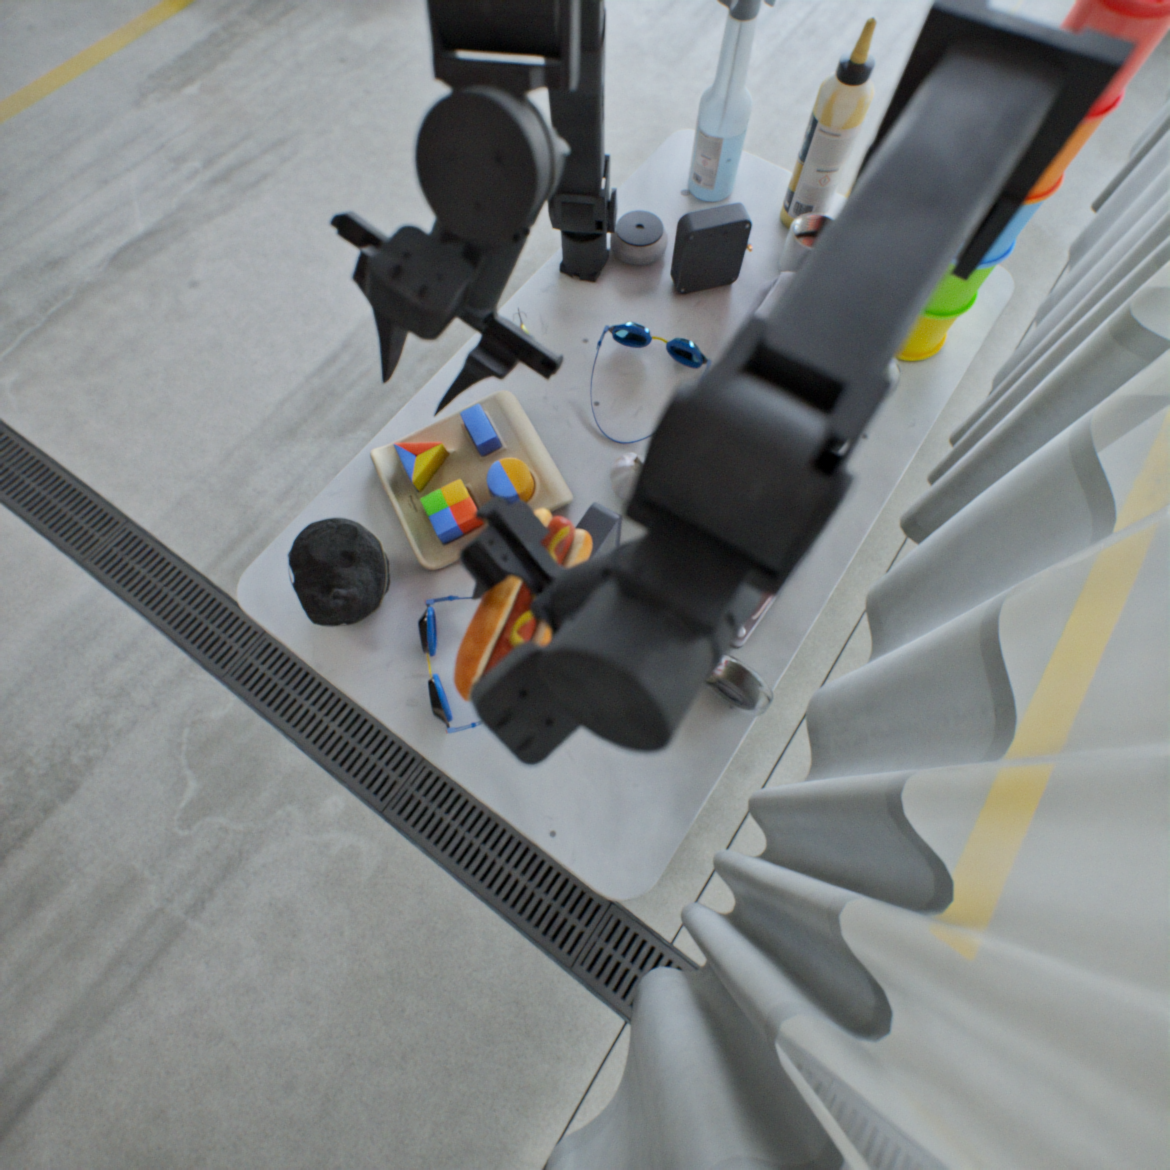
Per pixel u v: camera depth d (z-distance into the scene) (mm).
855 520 679
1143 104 2024
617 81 2098
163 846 1243
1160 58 2101
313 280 1785
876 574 1449
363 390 1645
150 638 1400
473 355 405
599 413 731
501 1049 1118
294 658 1383
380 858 1233
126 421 1612
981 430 1257
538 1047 1119
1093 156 1945
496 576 344
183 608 1430
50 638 1401
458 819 1260
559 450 713
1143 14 445
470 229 306
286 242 1839
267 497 1529
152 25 2195
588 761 589
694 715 604
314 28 2198
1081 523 750
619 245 799
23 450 1590
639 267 814
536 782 582
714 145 784
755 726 1324
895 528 1492
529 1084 1100
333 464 1563
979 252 329
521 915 1209
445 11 297
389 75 2111
